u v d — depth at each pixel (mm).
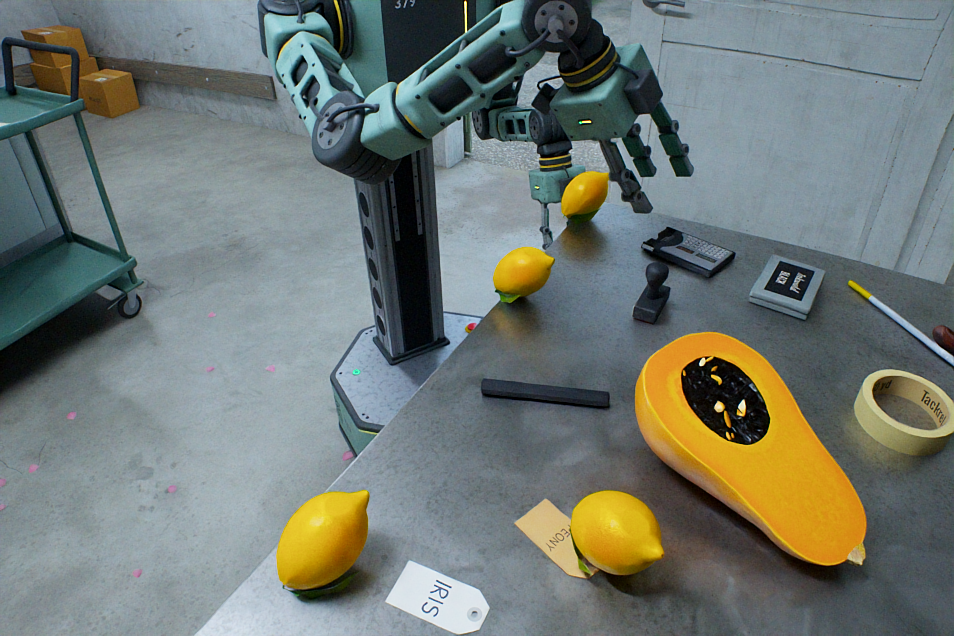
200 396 1933
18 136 2124
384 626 442
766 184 2049
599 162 3357
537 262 724
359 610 452
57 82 4228
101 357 2090
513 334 712
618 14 6553
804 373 651
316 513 445
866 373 648
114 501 1605
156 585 1411
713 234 892
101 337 2181
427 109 702
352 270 2513
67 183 3306
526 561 483
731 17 1824
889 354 672
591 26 638
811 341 694
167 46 3946
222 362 2063
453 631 438
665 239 869
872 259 2000
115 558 1465
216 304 2334
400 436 589
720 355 545
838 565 469
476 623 443
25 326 1858
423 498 532
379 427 1463
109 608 1357
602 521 441
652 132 2141
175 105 4220
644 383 510
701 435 490
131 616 1344
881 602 442
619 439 582
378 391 1560
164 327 2224
